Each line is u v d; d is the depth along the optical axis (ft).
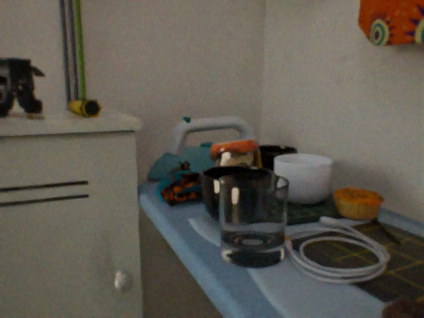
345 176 2.813
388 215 1.996
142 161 3.444
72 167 2.212
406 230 1.792
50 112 2.852
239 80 3.681
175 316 3.863
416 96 2.219
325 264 1.433
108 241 2.375
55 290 2.299
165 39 3.332
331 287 1.291
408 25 1.943
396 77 2.336
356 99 2.655
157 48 3.318
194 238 1.699
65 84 3.015
